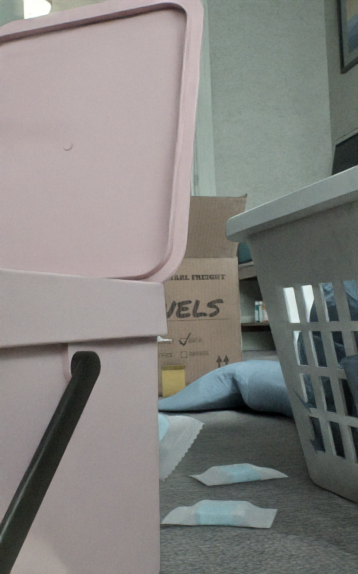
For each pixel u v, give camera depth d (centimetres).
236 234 68.1
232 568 44.9
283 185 371.2
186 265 151.6
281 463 76.9
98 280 35.9
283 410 107.1
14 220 53.5
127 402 39.4
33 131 55.8
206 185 360.6
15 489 29.5
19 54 59.2
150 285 41.7
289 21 376.3
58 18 58.6
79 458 34.4
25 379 30.5
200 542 50.5
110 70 55.1
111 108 53.8
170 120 51.4
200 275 152.4
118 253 49.2
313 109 376.9
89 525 35.1
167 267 47.2
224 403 121.7
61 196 52.7
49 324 31.3
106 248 49.7
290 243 61.3
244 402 122.9
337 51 367.6
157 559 42.4
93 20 56.8
